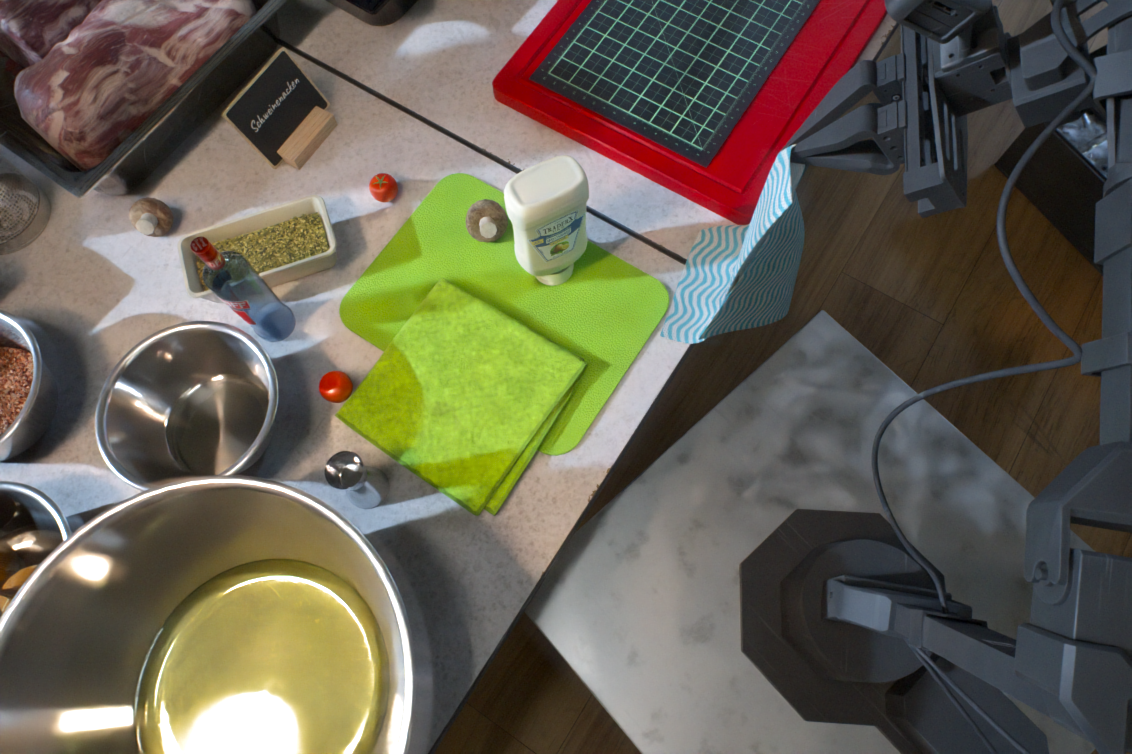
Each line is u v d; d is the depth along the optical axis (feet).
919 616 1.684
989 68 1.369
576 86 2.595
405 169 2.586
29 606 1.729
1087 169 4.728
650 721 2.333
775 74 2.595
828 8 2.687
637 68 2.613
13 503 2.087
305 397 2.311
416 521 2.170
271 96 2.502
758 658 2.359
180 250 2.352
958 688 1.825
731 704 2.343
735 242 2.421
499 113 2.655
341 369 2.340
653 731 2.323
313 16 2.835
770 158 2.479
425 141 2.624
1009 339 4.898
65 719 1.812
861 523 2.491
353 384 2.321
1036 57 1.304
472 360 2.293
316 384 2.325
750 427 2.646
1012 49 1.382
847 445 2.613
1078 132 4.887
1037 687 1.218
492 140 2.617
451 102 2.678
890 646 2.135
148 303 2.439
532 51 2.662
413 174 2.578
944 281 5.054
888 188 5.314
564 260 2.266
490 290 2.407
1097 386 4.771
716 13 2.686
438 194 2.537
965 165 1.500
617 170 2.559
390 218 2.521
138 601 1.966
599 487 2.190
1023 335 4.904
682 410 4.801
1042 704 1.198
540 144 2.605
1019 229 5.171
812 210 5.272
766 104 2.553
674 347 2.331
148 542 1.885
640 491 2.580
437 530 2.160
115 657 1.948
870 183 5.333
